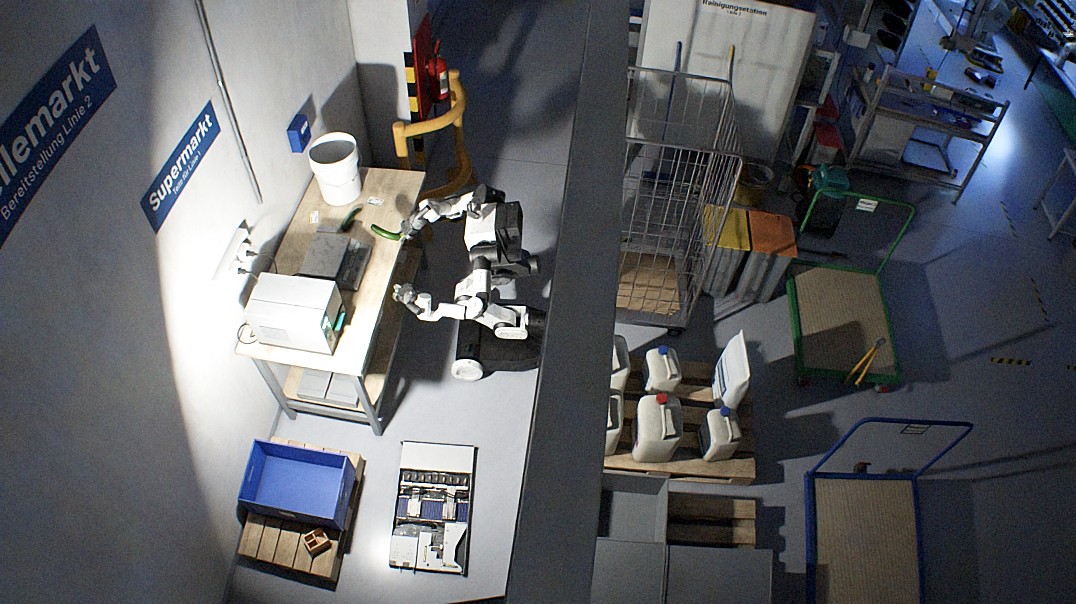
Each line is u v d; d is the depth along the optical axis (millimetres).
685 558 3177
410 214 3943
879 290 4553
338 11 4084
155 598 2493
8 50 1380
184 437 2850
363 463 3872
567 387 586
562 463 541
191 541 2895
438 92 4988
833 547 3367
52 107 1670
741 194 5279
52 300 1828
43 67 1575
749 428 3960
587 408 573
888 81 5212
